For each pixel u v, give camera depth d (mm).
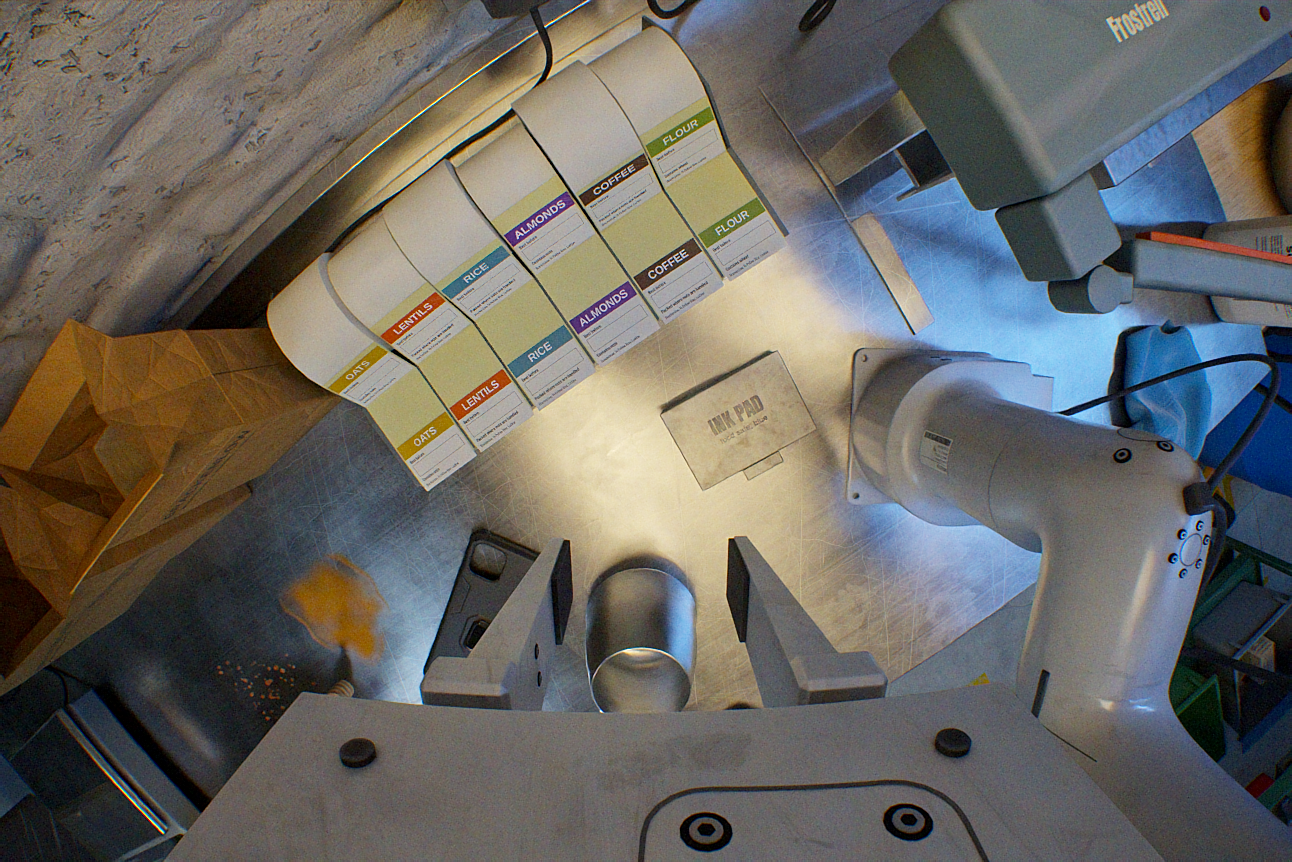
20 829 126
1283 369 906
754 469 455
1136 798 172
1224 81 212
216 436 285
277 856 59
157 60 181
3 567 290
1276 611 1069
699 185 387
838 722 92
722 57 404
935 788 74
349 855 61
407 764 81
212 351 307
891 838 66
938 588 497
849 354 453
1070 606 223
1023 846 60
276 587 484
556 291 399
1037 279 252
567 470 467
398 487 467
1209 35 183
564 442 462
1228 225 398
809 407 461
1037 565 496
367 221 423
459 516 473
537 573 168
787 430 449
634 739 90
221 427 283
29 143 158
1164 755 182
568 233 382
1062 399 464
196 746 526
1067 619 224
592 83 318
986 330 451
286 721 87
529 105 325
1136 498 199
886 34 396
